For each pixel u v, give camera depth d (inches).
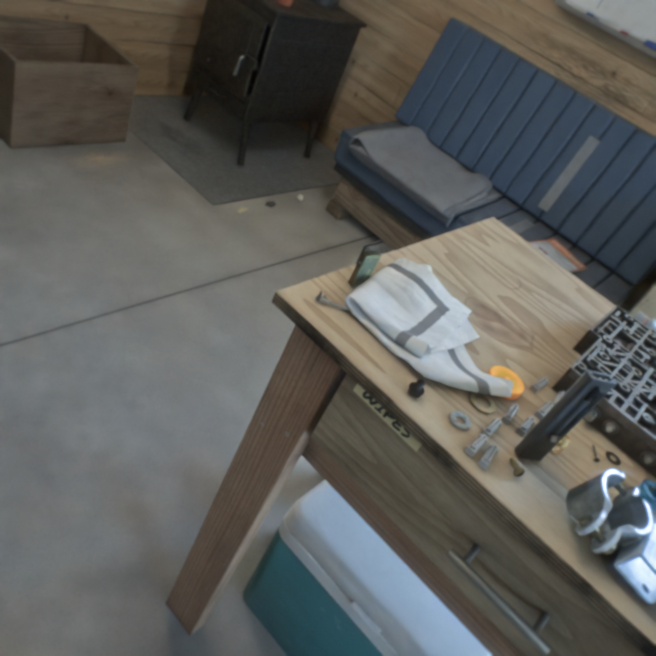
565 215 102.73
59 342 68.38
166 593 52.36
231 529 41.44
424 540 29.96
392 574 44.68
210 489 61.61
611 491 28.35
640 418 31.21
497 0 107.00
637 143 95.08
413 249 39.16
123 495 57.59
